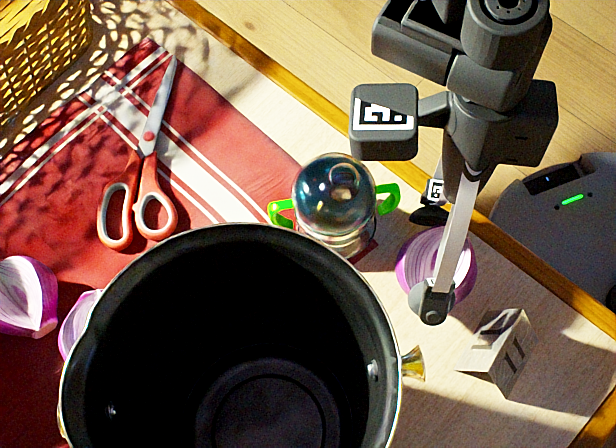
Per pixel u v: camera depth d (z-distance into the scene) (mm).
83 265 829
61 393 549
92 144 875
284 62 1770
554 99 588
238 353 775
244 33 1801
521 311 732
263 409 767
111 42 919
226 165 858
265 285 655
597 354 772
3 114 868
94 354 571
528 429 752
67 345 742
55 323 776
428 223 804
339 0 1817
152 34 920
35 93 889
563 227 1439
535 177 1527
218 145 867
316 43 1782
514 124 581
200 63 903
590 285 1401
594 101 1699
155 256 585
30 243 840
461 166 609
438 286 694
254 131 870
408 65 549
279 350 779
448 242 652
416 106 605
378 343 565
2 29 922
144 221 837
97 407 574
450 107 592
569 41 1751
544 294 794
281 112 877
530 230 1440
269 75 894
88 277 824
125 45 917
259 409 767
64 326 747
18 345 803
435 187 757
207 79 896
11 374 794
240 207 841
